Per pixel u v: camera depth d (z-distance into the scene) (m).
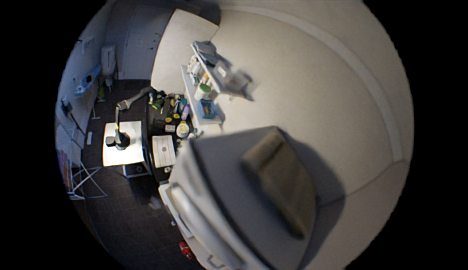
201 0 0.650
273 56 0.503
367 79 0.144
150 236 0.515
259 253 0.096
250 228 0.139
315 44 0.312
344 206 0.190
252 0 0.346
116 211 0.392
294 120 0.478
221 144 0.238
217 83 0.549
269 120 0.580
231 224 0.130
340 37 0.156
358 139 0.234
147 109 0.951
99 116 0.786
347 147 0.279
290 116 0.492
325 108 0.358
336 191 0.290
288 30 0.388
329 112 0.345
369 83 0.141
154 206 0.921
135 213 0.626
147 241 0.411
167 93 1.303
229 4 0.581
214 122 0.805
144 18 0.668
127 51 1.037
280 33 0.430
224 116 0.846
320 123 0.383
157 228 0.696
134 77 1.744
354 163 0.240
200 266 0.467
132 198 0.747
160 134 0.928
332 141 0.340
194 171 0.169
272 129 0.475
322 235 0.143
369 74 0.121
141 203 0.806
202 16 1.135
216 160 0.204
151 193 1.022
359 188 0.182
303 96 0.430
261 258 0.086
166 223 0.849
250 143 0.306
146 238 0.442
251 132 0.345
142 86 1.890
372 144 0.164
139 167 1.116
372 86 0.130
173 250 0.539
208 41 0.934
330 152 0.347
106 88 0.987
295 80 0.445
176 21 0.528
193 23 0.640
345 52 0.191
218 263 0.191
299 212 0.162
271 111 0.566
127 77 1.568
